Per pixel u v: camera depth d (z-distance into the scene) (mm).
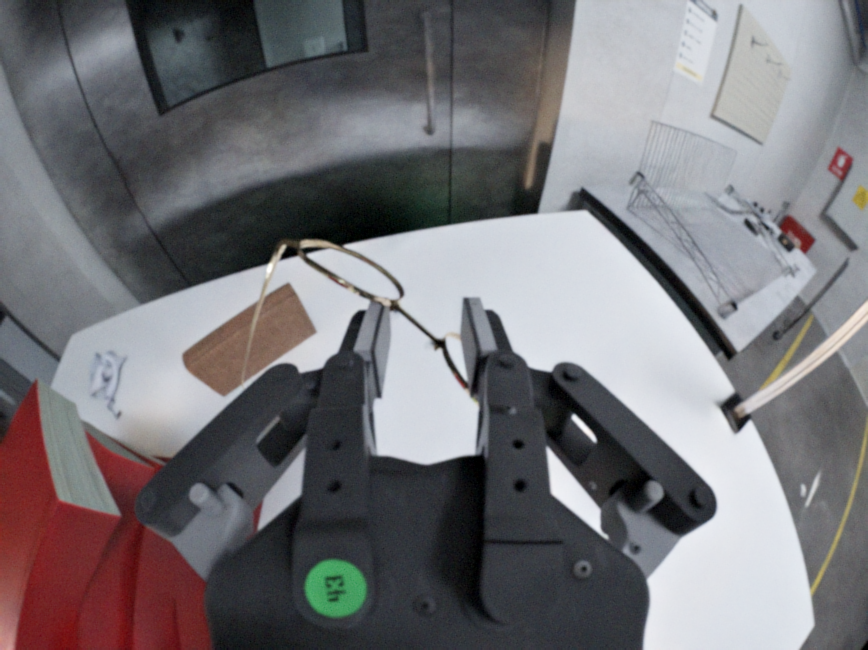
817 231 1118
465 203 883
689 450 285
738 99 517
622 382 365
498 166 800
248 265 826
